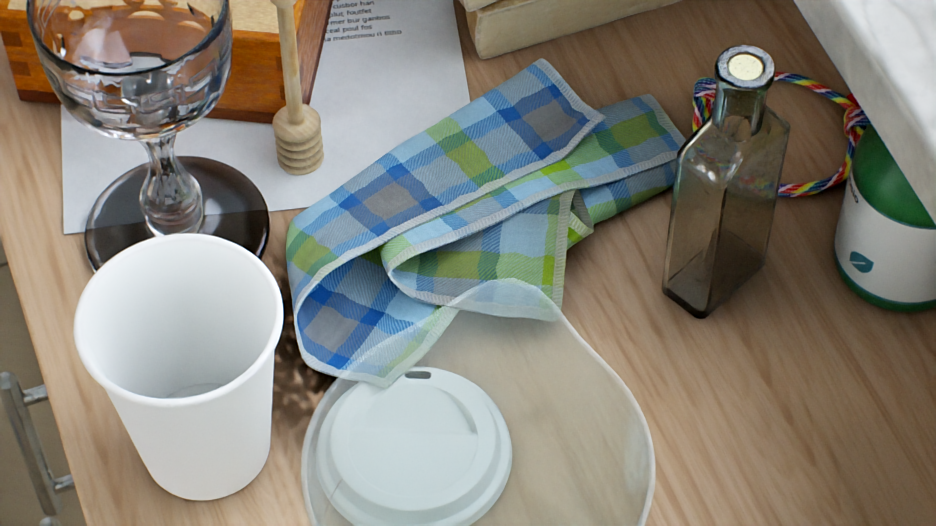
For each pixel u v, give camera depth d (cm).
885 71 71.4
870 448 79.8
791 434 80.2
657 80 90.8
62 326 83.3
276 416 80.8
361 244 82.6
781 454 79.7
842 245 82.8
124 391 70.8
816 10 75.1
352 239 82.9
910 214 78.0
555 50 91.9
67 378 81.9
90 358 72.5
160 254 75.0
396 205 84.3
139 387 78.7
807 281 84.5
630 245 85.6
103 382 71.0
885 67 71.5
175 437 73.4
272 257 85.3
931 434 80.2
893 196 78.0
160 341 78.3
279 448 79.9
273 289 73.2
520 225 83.9
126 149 88.6
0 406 174.9
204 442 74.0
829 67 91.2
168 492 78.8
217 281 76.1
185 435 73.3
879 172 78.2
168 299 76.9
